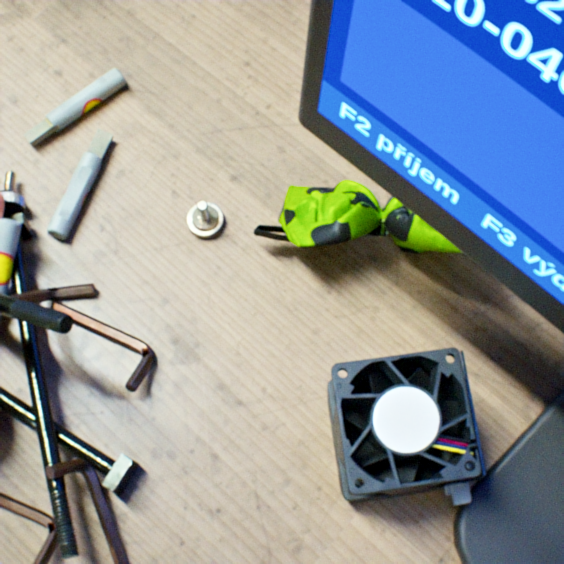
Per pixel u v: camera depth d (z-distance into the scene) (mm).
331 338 441
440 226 337
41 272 454
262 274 452
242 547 406
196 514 412
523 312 444
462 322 443
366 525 409
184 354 438
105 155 477
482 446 421
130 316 445
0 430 426
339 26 284
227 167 473
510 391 430
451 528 408
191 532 409
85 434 425
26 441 424
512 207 290
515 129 257
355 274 452
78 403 430
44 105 488
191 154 476
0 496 408
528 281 318
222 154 476
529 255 304
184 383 433
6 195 448
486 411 427
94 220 464
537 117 246
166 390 432
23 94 491
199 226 452
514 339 439
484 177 289
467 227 322
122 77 482
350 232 422
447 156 296
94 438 424
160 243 459
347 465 368
